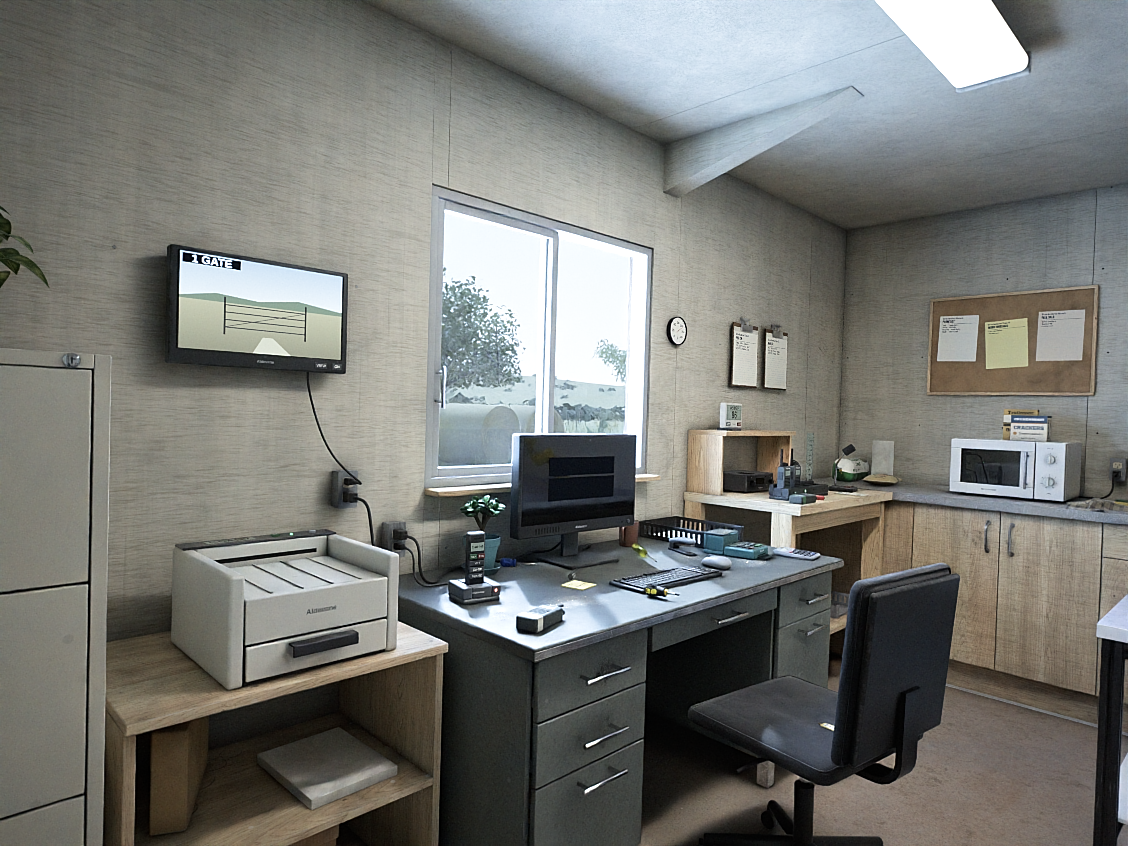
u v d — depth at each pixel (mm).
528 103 2428
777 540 2811
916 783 2429
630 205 2824
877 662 1559
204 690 1342
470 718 1691
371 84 2011
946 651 1761
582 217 2633
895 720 1642
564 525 2328
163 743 1402
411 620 1880
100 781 1063
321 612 1465
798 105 2534
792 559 2526
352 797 1565
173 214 1664
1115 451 3302
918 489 3569
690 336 3143
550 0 1952
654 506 3000
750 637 2354
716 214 3254
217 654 1377
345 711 1971
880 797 2332
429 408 2197
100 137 1557
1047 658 2997
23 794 997
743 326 3386
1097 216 3357
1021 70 2115
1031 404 3543
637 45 2177
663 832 2101
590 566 2308
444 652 1647
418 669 1709
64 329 1523
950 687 3318
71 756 1036
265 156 1810
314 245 1909
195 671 1435
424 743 1688
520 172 2413
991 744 2741
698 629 1969
